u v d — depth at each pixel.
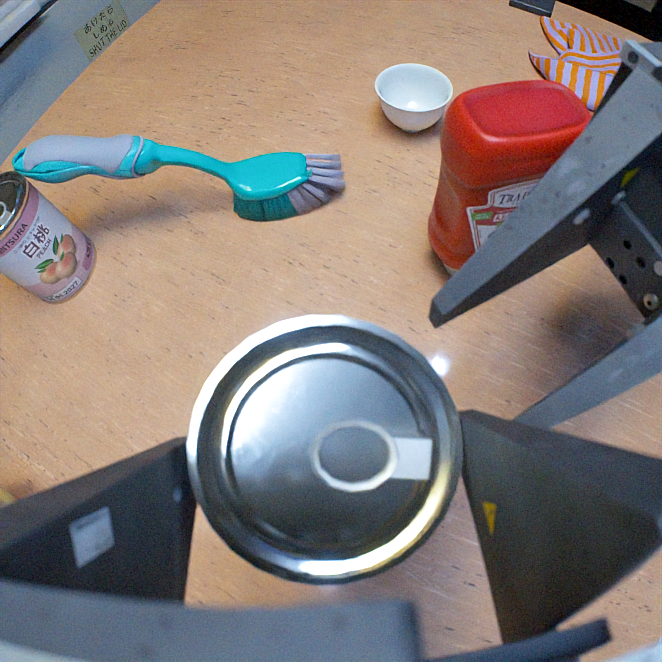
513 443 0.081
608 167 0.096
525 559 0.073
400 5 0.471
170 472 0.110
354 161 0.386
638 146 0.090
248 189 0.343
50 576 0.054
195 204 0.393
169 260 0.376
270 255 0.364
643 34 0.991
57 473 0.323
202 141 0.420
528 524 0.073
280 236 0.368
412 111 0.337
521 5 0.444
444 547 0.272
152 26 0.526
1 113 0.584
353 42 0.450
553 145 0.181
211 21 0.506
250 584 0.279
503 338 0.315
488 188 0.212
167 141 0.428
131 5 0.701
